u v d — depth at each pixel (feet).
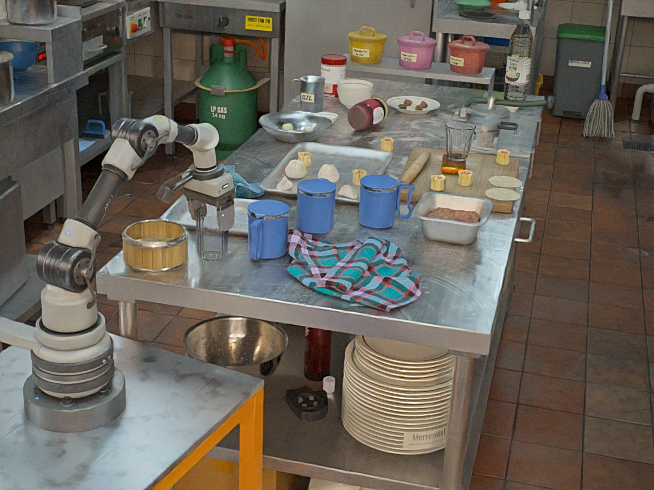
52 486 5.242
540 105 9.968
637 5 19.160
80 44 10.320
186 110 19.217
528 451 9.608
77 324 5.592
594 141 19.113
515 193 7.988
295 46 15.633
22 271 10.578
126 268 6.599
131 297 6.523
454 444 6.426
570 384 10.790
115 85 15.245
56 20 10.020
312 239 7.023
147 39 18.872
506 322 12.057
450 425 6.399
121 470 5.392
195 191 6.580
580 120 20.386
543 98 11.105
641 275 13.506
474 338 6.012
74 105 10.499
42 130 9.925
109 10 14.383
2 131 9.220
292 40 15.609
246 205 7.635
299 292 6.379
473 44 10.782
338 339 8.422
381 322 6.130
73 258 5.456
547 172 17.282
